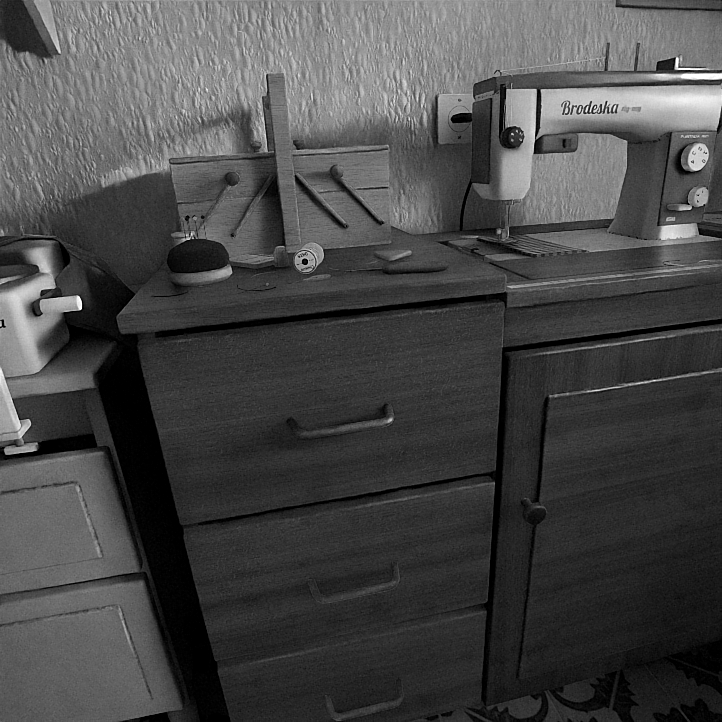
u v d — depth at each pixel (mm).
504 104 638
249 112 807
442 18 813
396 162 882
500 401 560
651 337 557
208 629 578
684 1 864
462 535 605
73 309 460
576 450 586
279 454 514
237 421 491
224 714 875
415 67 832
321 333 476
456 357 515
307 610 598
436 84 849
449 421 541
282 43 781
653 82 667
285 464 519
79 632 592
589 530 640
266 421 497
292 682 638
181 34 749
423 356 507
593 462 599
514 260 651
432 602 636
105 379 539
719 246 672
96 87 751
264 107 772
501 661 706
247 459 508
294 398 494
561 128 669
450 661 686
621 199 796
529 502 594
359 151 655
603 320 556
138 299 484
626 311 558
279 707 651
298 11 769
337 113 834
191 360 460
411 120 862
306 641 617
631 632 741
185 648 718
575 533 637
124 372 611
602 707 845
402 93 843
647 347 558
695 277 548
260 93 800
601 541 652
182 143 803
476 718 845
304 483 532
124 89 760
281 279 528
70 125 762
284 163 621
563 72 642
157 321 443
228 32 761
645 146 732
